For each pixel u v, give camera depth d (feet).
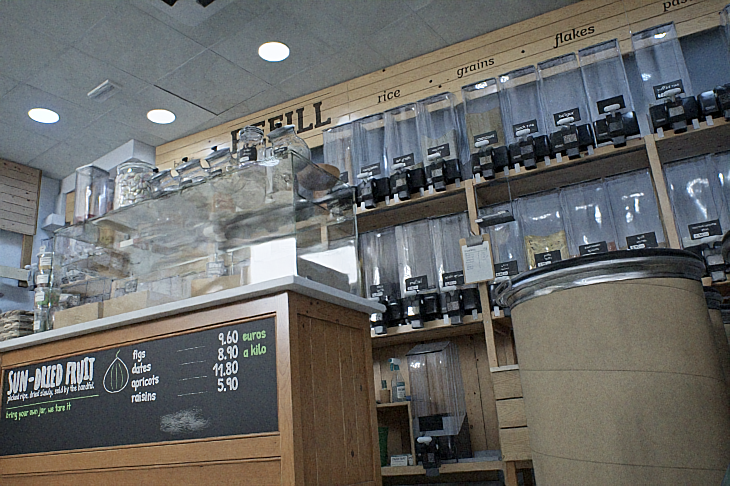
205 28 12.327
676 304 3.095
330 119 14.388
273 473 6.155
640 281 3.106
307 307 6.835
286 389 6.252
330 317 7.225
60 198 17.935
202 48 12.928
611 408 2.976
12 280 16.589
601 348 3.063
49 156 16.926
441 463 10.384
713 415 2.956
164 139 16.509
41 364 8.378
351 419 7.204
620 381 2.989
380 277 12.708
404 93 13.642
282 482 6.019
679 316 3.076
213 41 12.736
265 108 15.389
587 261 3.171
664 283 3.117
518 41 12.713
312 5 11.916
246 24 12.297
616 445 2.927
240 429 6.483
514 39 12.765
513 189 11.809
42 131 15.637
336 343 7.271
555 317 3.250
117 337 7.693
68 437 7.768
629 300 3.082
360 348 7.761
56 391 8.091
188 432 6.822
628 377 2.982
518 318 3.522
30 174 17.309
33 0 11.214
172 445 6.838
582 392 3.071
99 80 13.736
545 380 3.254
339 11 12.140
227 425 6.579
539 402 3.288
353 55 13.555
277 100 15.077
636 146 10.272
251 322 6.748
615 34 11.828
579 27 12.206
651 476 2.839
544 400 3.251
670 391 2.938
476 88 12.877
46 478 7.790
